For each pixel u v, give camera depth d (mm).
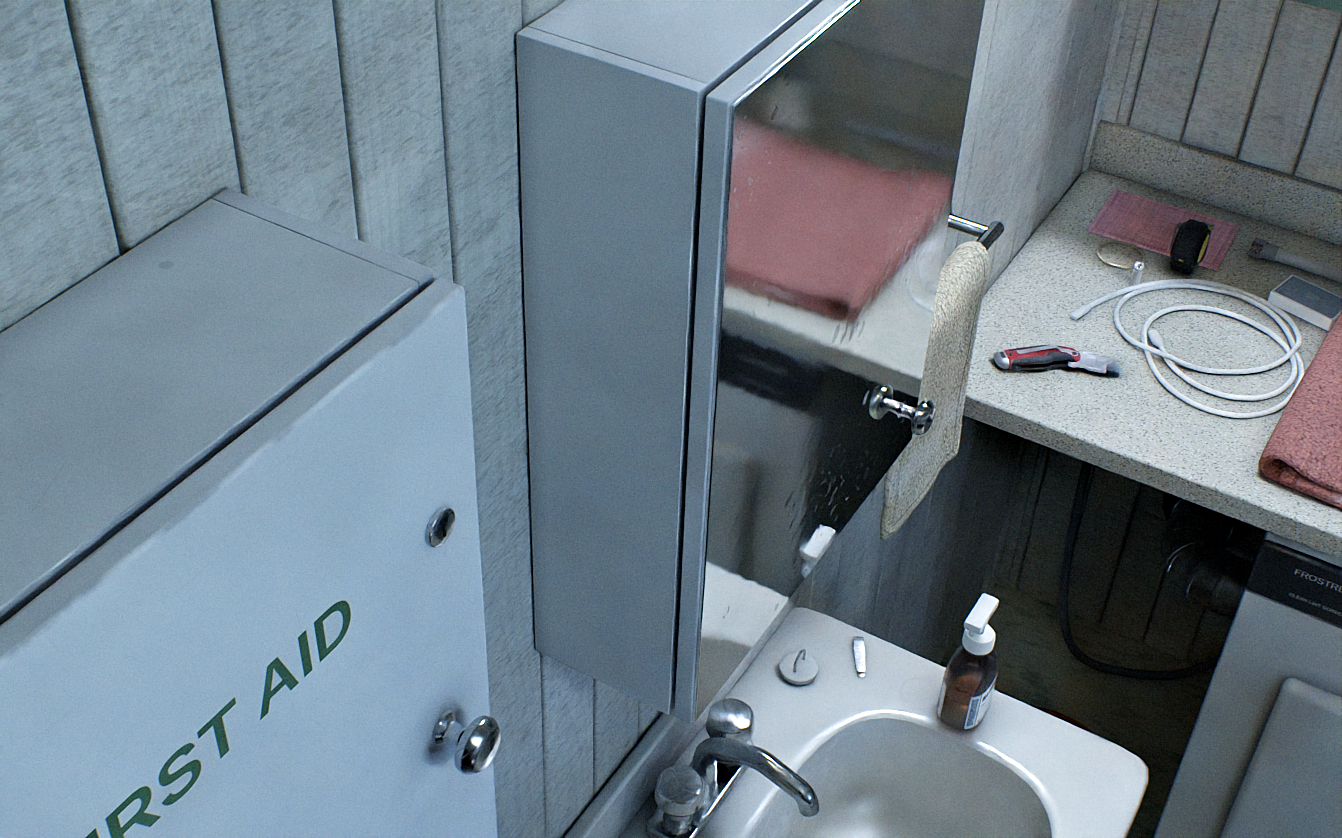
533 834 1521
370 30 885
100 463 666
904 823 1856
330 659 784
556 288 1111
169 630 665
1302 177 2367
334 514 741
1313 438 1969
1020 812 1771
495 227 1071
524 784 1458
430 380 772
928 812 1851
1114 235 2372
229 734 731
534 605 1331
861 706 1821
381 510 775
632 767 1649
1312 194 2354
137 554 630
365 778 859
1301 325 2224
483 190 1042
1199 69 2363
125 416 689
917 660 1876
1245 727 2194
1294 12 2244
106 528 639
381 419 747
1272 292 2248
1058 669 2961
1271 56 2294
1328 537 1919
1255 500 1951
